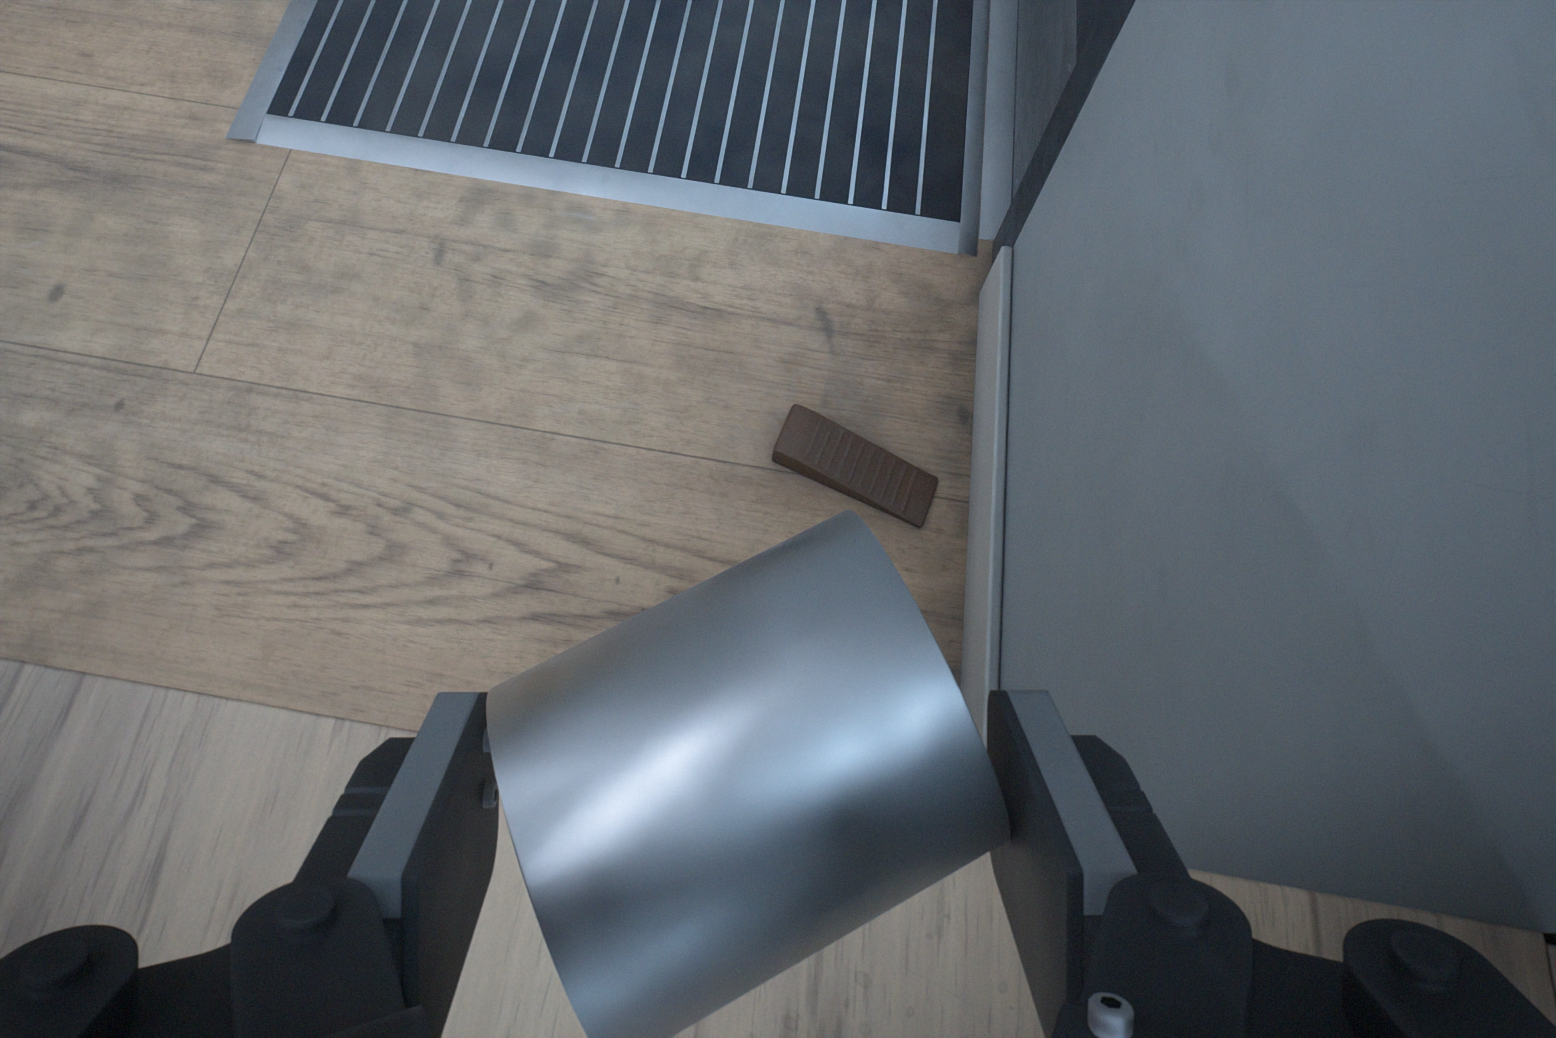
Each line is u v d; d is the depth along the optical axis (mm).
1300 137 449
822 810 125
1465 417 318
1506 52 325
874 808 126
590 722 131
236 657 855
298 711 270
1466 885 288
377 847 118
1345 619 363
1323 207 421
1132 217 651
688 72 1153
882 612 134
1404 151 371
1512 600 287
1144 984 99
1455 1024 95
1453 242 336
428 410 962
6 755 262
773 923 125
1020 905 133
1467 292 326
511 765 129
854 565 140
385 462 937
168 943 245
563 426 960
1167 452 540
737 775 126
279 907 106
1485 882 282
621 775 126
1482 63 335
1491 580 296
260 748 265
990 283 994
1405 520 339
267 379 969
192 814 258
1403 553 337
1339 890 344
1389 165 379
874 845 127
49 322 987
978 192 1100
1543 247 296
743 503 933
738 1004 244
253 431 945
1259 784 403
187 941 245
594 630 877
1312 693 376
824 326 1019
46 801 258
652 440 957
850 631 133
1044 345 811
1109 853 117
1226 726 435
